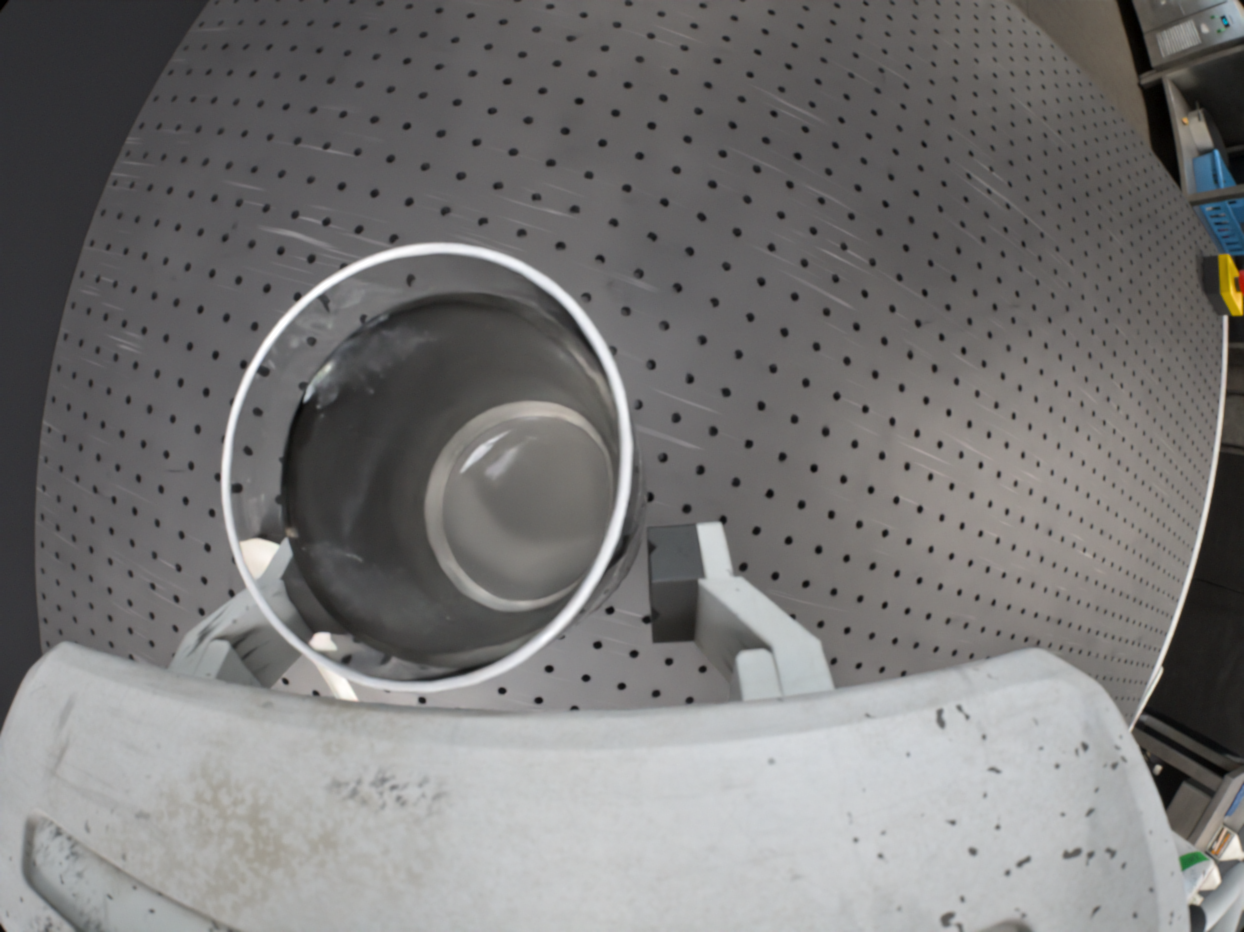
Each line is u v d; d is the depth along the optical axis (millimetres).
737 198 330
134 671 65
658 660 358
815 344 355
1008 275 368
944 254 357
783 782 55
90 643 289
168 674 66
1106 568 430
